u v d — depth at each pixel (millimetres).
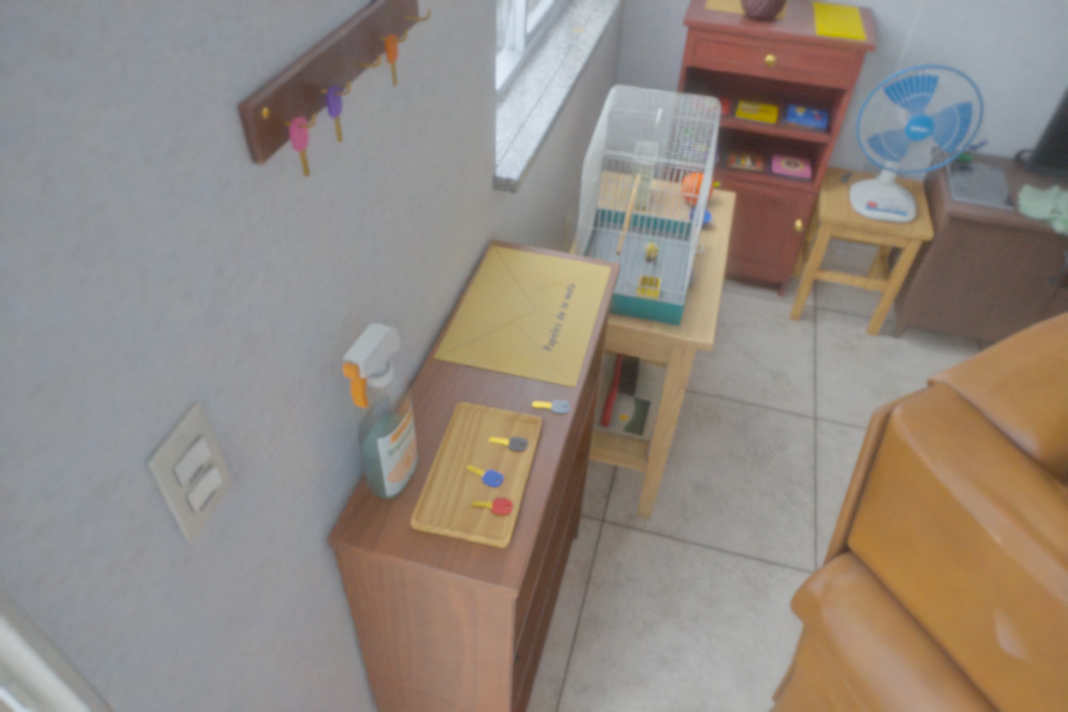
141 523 595
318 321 821
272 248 698
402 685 1226
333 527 988
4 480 457
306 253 763
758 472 2190
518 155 1431
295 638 943
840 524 1203
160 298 561
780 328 2664
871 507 1130
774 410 2373
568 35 1882
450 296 1283
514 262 1378
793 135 2390
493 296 1303
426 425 1086
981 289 2386
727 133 2723
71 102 447
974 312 2446
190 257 585
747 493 2134
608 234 1800
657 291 1598
